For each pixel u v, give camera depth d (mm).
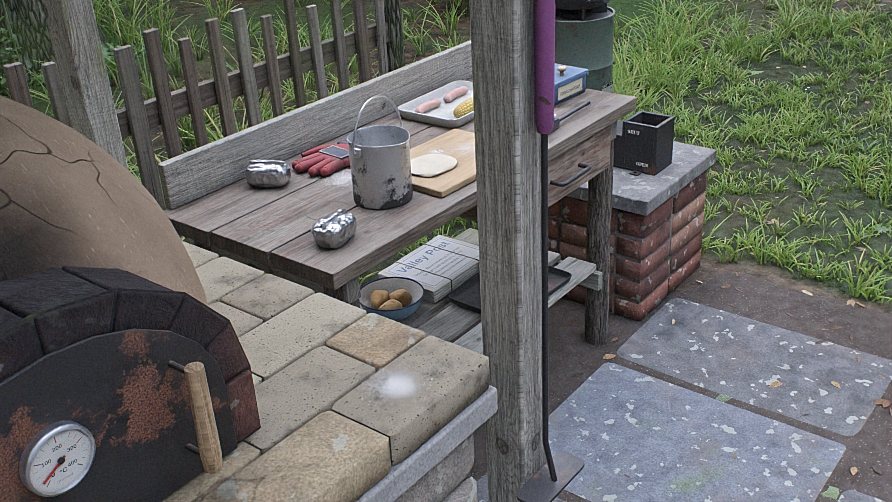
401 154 2093
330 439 1254
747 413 2697
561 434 2652
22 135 1193
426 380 1361
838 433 2604
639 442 2606
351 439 1251
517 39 1229
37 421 991
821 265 3397
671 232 3200
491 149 1320
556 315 3217
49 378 990
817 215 3798
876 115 4707
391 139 2190
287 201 2196
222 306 1579
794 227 3715
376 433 1262
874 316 3119
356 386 1367
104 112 1987
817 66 5507
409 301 2694
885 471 2463
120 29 6298
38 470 995
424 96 2752
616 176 3117
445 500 1447
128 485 1108
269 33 3027
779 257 3452
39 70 5391
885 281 3201
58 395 1003
